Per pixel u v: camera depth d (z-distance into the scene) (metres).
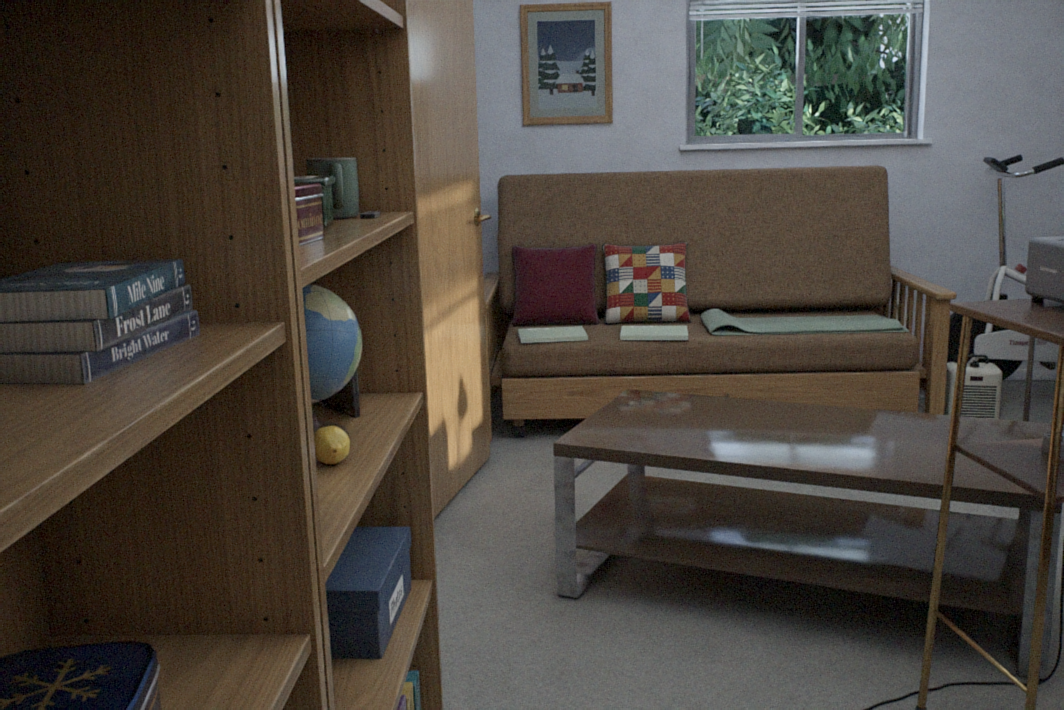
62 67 0.906
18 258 0.945
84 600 1.019
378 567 1.650
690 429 2.755
